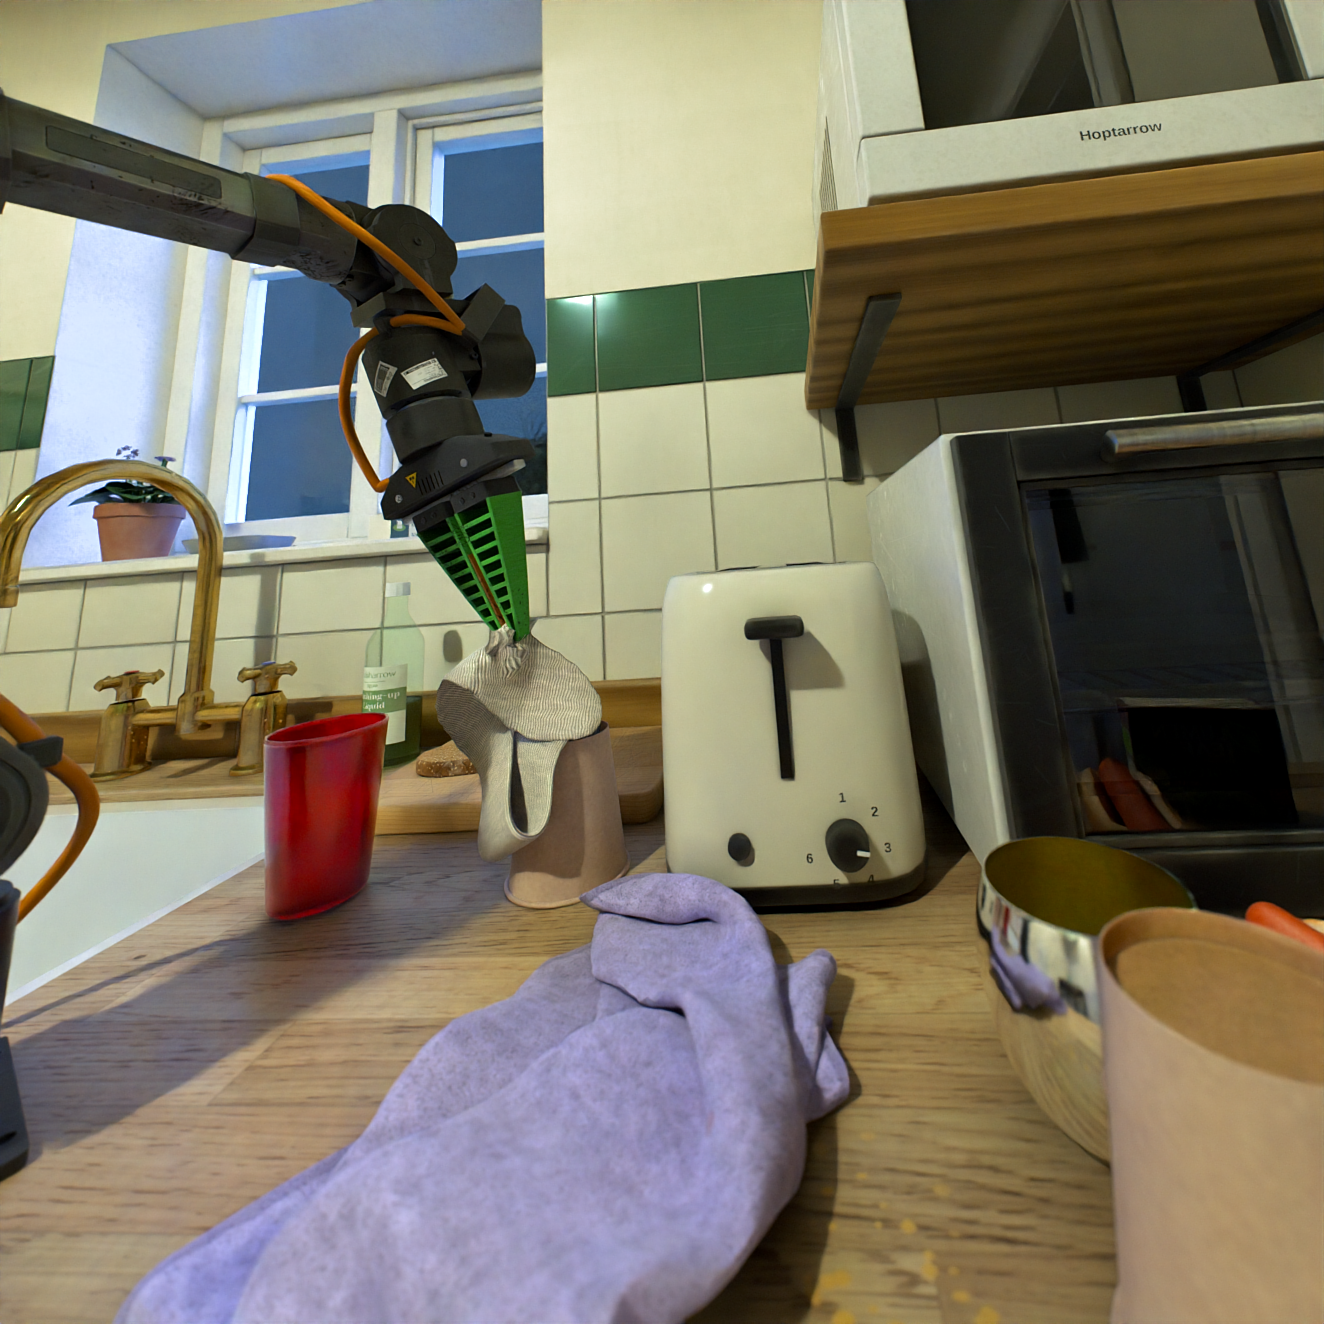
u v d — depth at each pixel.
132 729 0.663
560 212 0.843
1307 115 0.360
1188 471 0.290
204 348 1.072
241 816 0.556
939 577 0.343
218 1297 0.151
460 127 1.152
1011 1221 0.163
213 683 0.758
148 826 0.562
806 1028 0.217
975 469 0.296
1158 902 0.218
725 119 0.846
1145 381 0.716
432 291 0.377
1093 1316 0.142
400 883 0.373
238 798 0.582
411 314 0.388
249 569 0.783
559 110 0.877
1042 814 0.264
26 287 0.910
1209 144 0.363
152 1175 0.194
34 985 0.313
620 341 0.795
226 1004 0.274
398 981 0.281
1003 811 0.278
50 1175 0.197
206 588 0.686
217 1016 0.266
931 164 0.378
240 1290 0.154
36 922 0.554
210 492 1.051
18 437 0.861
